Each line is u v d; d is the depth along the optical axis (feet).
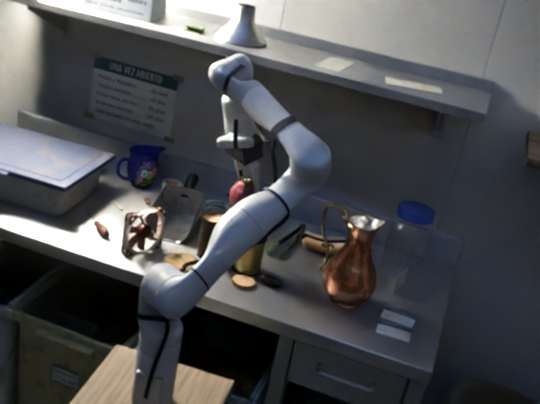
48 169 7.271
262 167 8.135
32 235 6.861
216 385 5.980
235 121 6.229
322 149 5.530
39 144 7.782
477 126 7.279
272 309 6.427
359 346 6.148
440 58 7.182
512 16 6.862
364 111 7.582
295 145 5.562
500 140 7.254
